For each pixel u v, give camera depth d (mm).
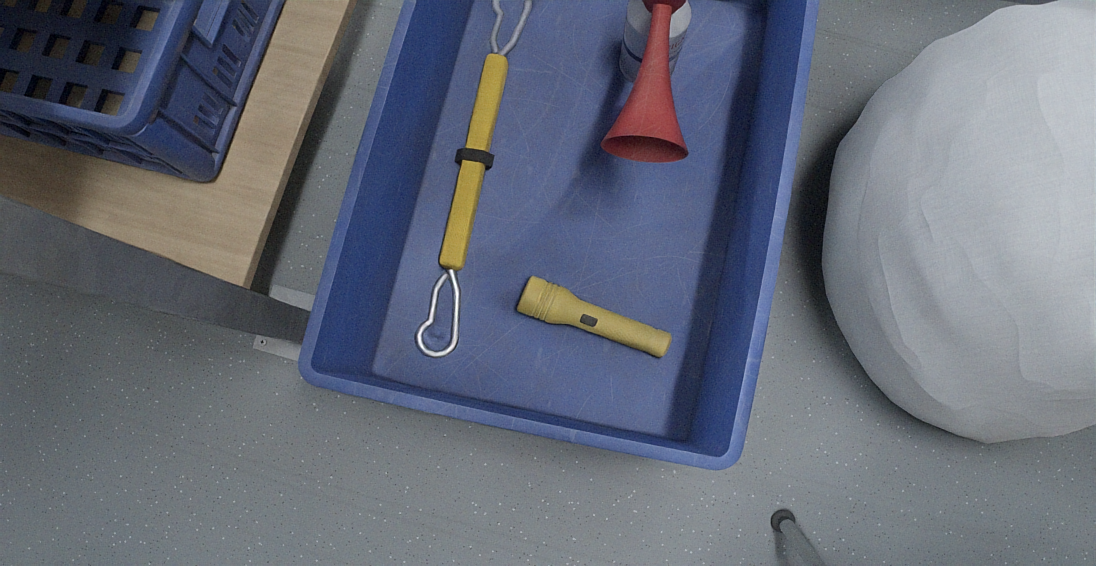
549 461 896
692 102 974
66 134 669
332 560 879
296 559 880
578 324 895
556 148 967
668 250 937
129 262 521
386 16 1015
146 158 718
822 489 879
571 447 898
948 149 610
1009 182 545
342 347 791
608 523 879
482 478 894
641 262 935
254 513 892
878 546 863
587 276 934
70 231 449
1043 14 571
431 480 895
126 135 597
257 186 743
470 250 944
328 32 773
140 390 925
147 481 902
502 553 876
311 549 882
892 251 698
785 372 908
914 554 859
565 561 872
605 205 951
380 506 890
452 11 922
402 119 826
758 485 882
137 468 905
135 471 905
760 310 705
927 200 627
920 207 633
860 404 897
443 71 947
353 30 1012
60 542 888
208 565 880
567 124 973
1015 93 557
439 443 903
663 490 885
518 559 874
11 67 767
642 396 904
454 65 991
